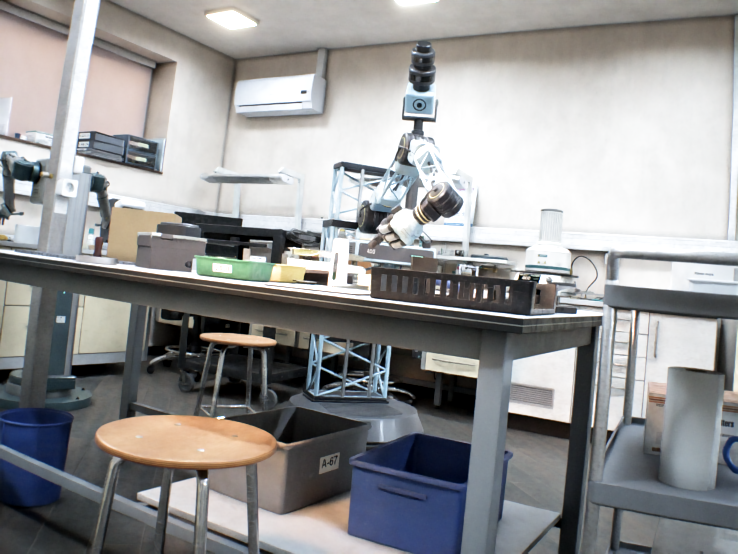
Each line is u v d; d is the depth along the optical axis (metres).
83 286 1.802
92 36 2.621
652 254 1.104
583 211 4.450
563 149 4.568
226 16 4.986
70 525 1.929
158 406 3.646
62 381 3.349
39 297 2.485
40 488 2.038
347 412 2.597
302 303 1.368
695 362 3.507
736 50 4.057
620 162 4.366
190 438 1.207
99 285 1.768
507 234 4.633
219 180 5.549
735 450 1.417
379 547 1.492
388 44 5.379
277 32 5.350
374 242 2.089
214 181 5.602
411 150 2.275
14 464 1.876
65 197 2.555
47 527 1.889
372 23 4.965
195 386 4.339
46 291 2.499
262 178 5.267
